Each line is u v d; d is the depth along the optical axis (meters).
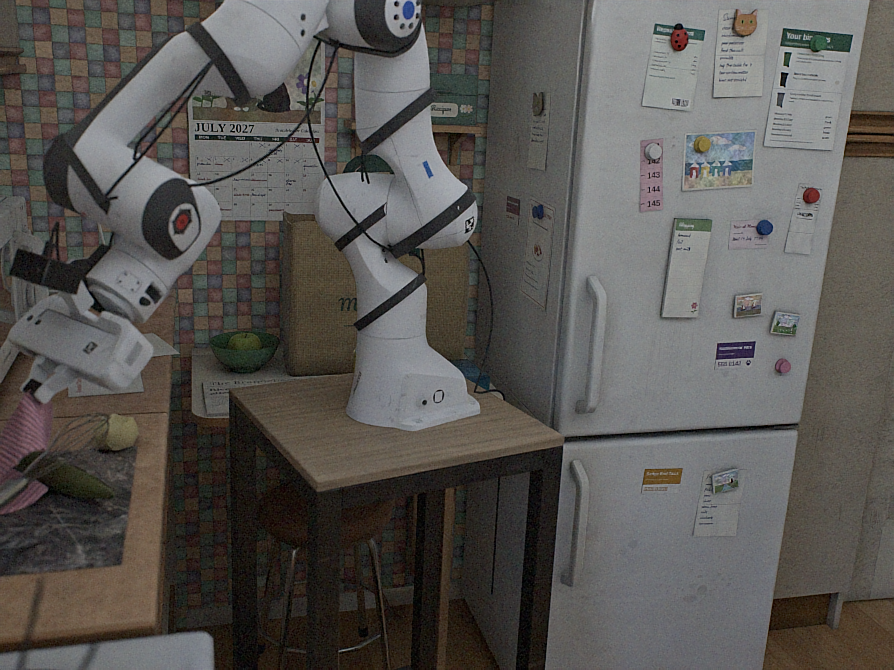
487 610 2.314
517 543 2.078
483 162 2.265
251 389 1.609
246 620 1.705
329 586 1.320
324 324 2.007
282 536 1.993
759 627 2.080
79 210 1.095
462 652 2.349
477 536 2.380
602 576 1.934
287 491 2.146
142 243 1.082
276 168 2.135
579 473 1.809
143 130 2.050
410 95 1.318
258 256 2.189
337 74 2.121
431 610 1.915
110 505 1.094
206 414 1.802
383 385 1.462
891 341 2.290
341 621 2.455
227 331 2.219
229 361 2.009
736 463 1.941
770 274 1.836
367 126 1.343
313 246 1.964
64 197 1.085
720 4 1.656
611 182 1.697
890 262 2.225
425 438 1.431
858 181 2.141
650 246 1.752
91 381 1.080
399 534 2.489
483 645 2.381
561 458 1.474
